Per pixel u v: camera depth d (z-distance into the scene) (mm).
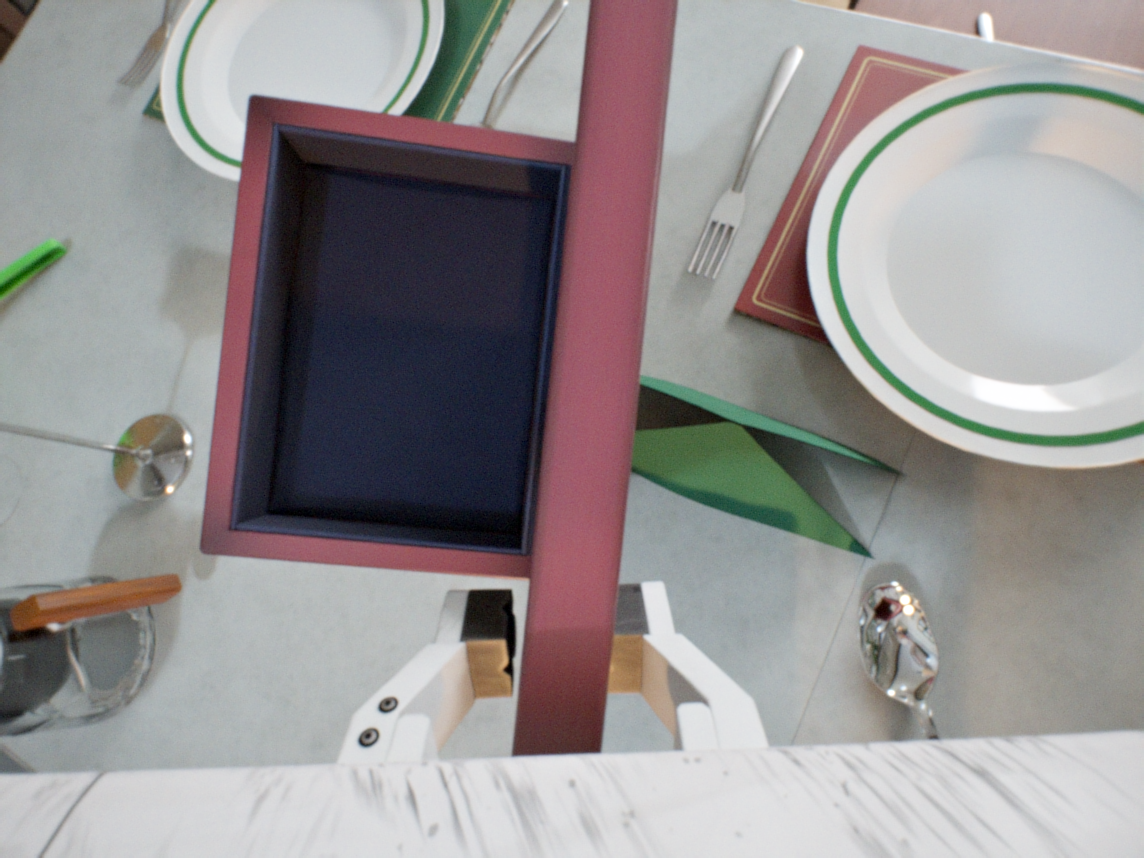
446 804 83
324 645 411
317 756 396
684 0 466
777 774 85
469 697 126
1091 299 356
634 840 78
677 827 79
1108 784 82
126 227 525
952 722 334
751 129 432
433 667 114
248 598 429
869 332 364
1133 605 329
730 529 378
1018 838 76
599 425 117
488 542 279
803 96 430
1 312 532
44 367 510
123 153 545
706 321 409
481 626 123
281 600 424
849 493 369
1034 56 405
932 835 77
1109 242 361
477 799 83
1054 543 343
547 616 117
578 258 117
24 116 580
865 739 340
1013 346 359
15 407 506
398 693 108
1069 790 81
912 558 355
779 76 429
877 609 340
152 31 571
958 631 343
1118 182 367
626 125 117
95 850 79
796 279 398
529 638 117
